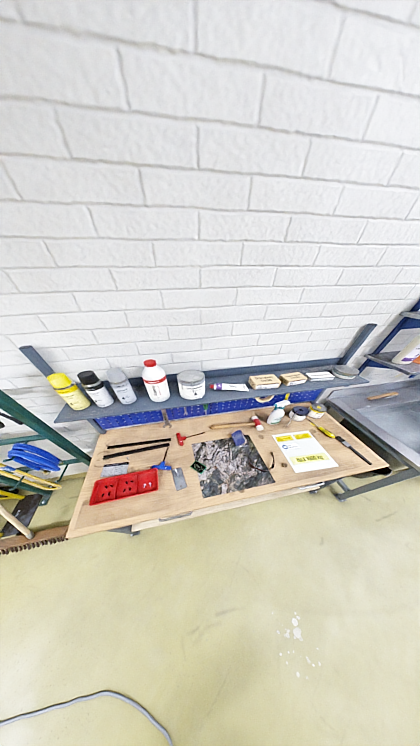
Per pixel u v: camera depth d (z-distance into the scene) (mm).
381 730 694
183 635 876
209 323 691
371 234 568
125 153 368
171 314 636
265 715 718
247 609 942
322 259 596
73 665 810
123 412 684
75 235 442
